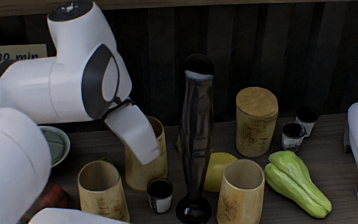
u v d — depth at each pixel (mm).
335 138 1249
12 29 1018
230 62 1152
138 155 930
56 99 771
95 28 814
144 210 1074
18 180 537
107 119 951
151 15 1035
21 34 1029
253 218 1023
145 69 1136
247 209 997
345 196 1136
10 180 526
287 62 1198
